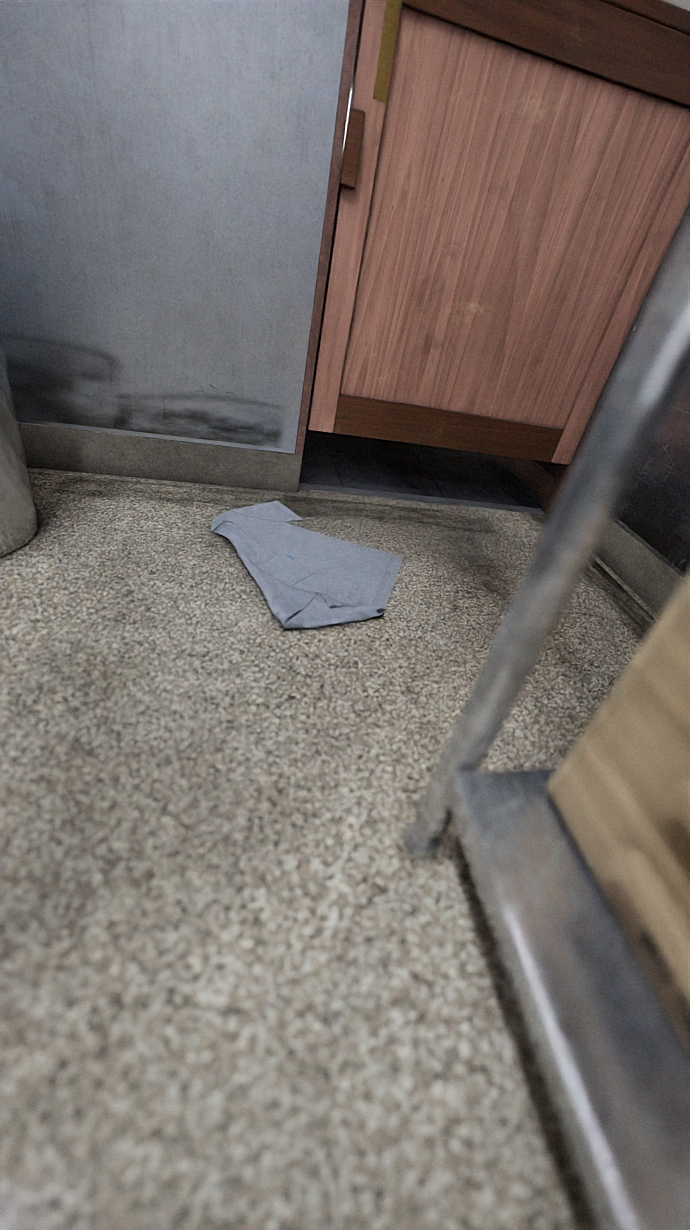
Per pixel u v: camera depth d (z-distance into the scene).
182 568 0.955
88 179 0.886
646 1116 0.309
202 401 1.138
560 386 1.278
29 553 0.904
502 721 0.456
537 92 0.934
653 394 0.288
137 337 1.040
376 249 1.032
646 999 0.359
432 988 0.489
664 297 0.269
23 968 0.443
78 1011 0.427
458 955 0.516
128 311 1.010
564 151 0.992
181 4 0.791
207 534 1.068
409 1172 0.392
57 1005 0.428
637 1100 0.314
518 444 1.347
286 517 1.186
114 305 1.000
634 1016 0.349
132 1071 0.405
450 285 1.096
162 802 0.585
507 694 0.430
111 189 0.898
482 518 1.407
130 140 0.866
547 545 0.358
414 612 0.985
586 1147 0.301
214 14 0.802
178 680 0.736
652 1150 0.298
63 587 0.849
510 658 0.409
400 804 0.643
